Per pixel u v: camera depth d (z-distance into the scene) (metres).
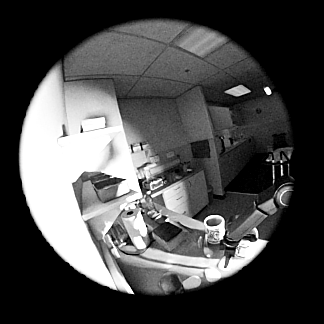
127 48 0.897
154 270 0.447
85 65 0.924
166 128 2.527
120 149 1.366
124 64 1.131
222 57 1.264
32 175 0.101
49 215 0.112
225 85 2.351
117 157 1.341
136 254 0.570
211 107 3.027
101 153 1.243
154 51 1.033
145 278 0.407
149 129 2.298
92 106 1.201
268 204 0.195
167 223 0.689
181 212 1.854
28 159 0.099
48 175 0.161
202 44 0.996
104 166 1.253
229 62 1.393
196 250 0.513
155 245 0.626
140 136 2.184
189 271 0.401
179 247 0.568
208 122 2.251
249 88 2.683
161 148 2.423
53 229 0.105
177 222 0.806
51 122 0.268
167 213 0.962
